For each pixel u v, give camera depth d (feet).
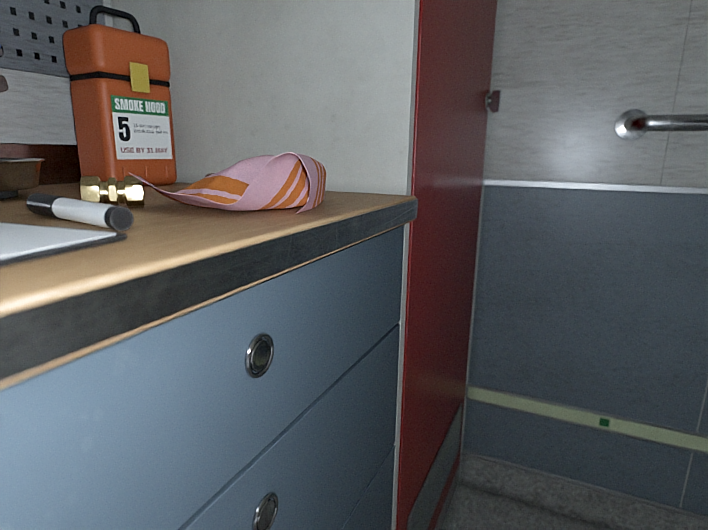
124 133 2.162
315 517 1.600
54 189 2.072
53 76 2.328
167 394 0.908
